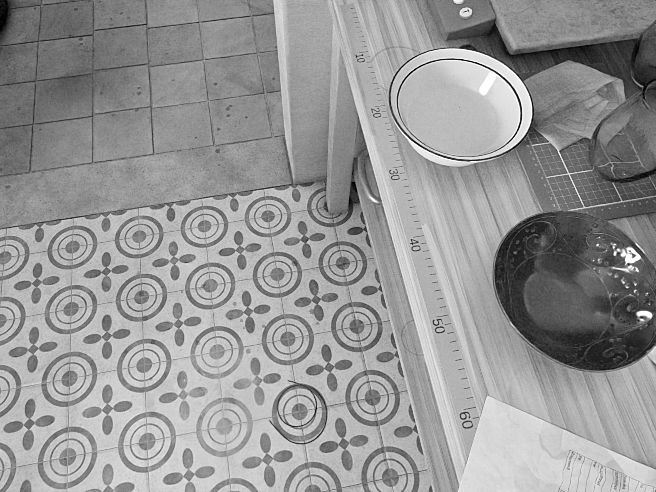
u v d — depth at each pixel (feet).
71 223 5.101
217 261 4.952
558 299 1.838
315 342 4.627
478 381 1.725
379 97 2.245
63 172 5.357
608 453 1.632
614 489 1.586
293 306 4.769
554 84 2.192
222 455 4.208
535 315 1.808
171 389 4.427
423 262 1.909
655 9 2.304
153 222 5.122
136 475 4.133
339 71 3.360
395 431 4.311
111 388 4.422
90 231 5.067
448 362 1.750
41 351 4.549
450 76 2.208
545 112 2.162
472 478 1.594
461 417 1.673
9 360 4.510
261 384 4.459
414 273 1.890
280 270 4.923
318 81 4.011
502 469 1.606
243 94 5.851
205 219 5.146
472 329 1.802
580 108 2.165
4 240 5.008
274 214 5.185
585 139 2.155
